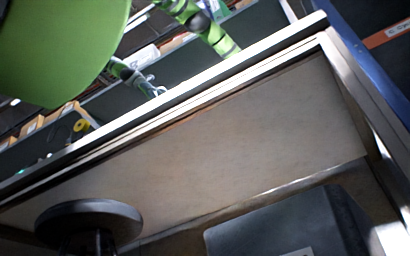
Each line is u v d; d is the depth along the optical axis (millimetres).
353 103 952
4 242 1451
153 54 2013
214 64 1941
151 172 1160
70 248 1089
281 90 915
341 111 1031
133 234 1071
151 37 3287
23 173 1086
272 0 1660
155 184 1231
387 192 1221
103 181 1163
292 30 771
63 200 1230
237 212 1501
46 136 2241
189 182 1254
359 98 624
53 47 922
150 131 915
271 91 913
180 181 1239
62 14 849
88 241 1031
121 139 950
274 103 955
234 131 1036
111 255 1020
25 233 1378
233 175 1258
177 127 981
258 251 599
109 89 1982
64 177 1044
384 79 857
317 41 753
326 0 1120
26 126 2425
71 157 1026
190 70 1952
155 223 1513
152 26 3190
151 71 1917
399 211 1169
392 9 1296
